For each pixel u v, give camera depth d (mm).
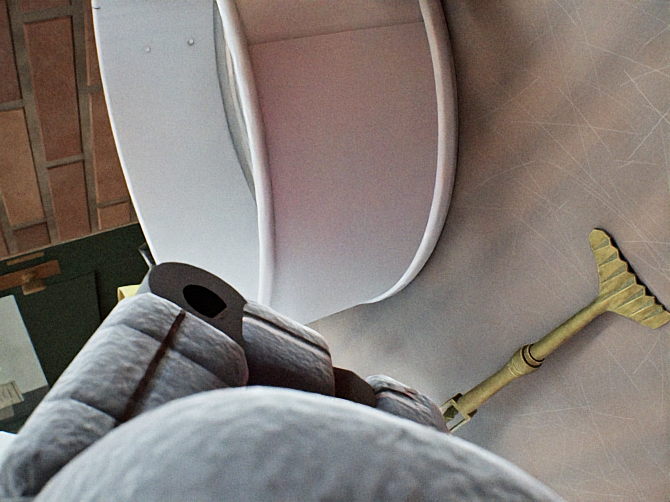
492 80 217
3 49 635
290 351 83
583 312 201
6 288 1028
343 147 217
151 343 66
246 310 86
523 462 261
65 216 933
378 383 94
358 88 214
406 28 221
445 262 272
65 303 1174
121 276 1216
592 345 210
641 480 205
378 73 217
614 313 198
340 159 218
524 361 224
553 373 231
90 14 656
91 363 59
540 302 227
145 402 58
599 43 175
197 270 87
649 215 177
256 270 388
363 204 232
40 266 1025
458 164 247
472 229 250
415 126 230
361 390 89
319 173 215
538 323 231
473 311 264
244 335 80
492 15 208
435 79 229
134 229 1078
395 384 96
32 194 854
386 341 339
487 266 248
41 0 609
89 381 56
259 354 79
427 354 306
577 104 188
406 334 318
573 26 181
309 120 207
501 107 217
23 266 1008
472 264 256
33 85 699
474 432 288
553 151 202
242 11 193
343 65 210
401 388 96
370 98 217
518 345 245
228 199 419
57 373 1420
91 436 51
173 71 404
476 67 222
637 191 178
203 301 91
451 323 281
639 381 196
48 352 1310
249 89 190
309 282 244
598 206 192
